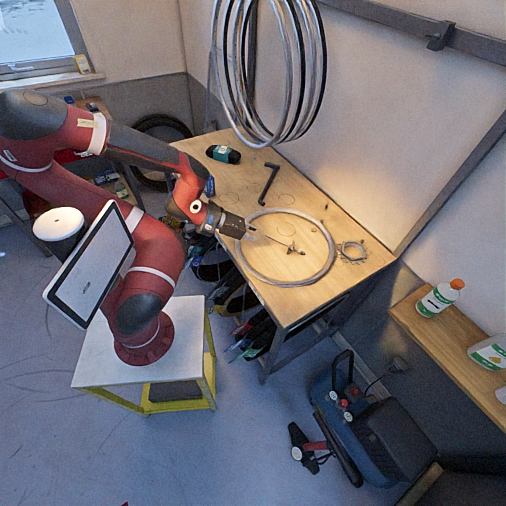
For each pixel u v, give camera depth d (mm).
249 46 1410
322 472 1456
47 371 1688
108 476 1399
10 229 2369
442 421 1330
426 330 957
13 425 1510
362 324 1581
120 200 738
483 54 663
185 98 2466
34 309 1931
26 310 1924
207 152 1476
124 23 1885
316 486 1419
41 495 1342
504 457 1066
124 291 676
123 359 907
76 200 677
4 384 1631
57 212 501
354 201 1256
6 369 1682
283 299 982
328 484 1427
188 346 955
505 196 761
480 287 919
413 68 832
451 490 1181
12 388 1621
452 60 742
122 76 2095
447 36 699
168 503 1349
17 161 588
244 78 1467
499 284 865
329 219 1251
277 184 1389
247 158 1518
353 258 1087
